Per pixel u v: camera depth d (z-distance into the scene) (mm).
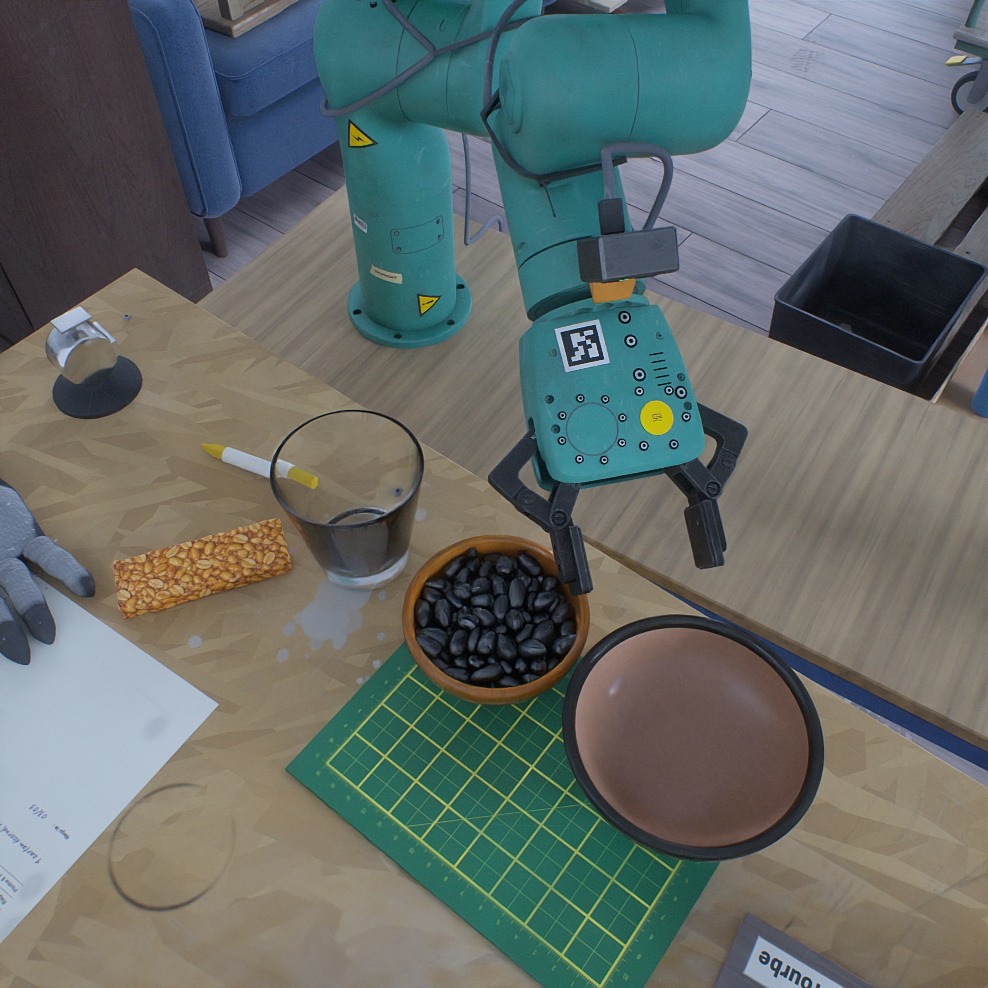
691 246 2233
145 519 703
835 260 1807
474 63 688
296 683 622
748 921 523
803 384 900
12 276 1662
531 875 544
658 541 788
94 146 1666
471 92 700
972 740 692
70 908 536
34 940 526
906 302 1779
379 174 794
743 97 523
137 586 651
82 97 1602
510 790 574
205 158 1940
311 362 918
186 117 1861
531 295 573
